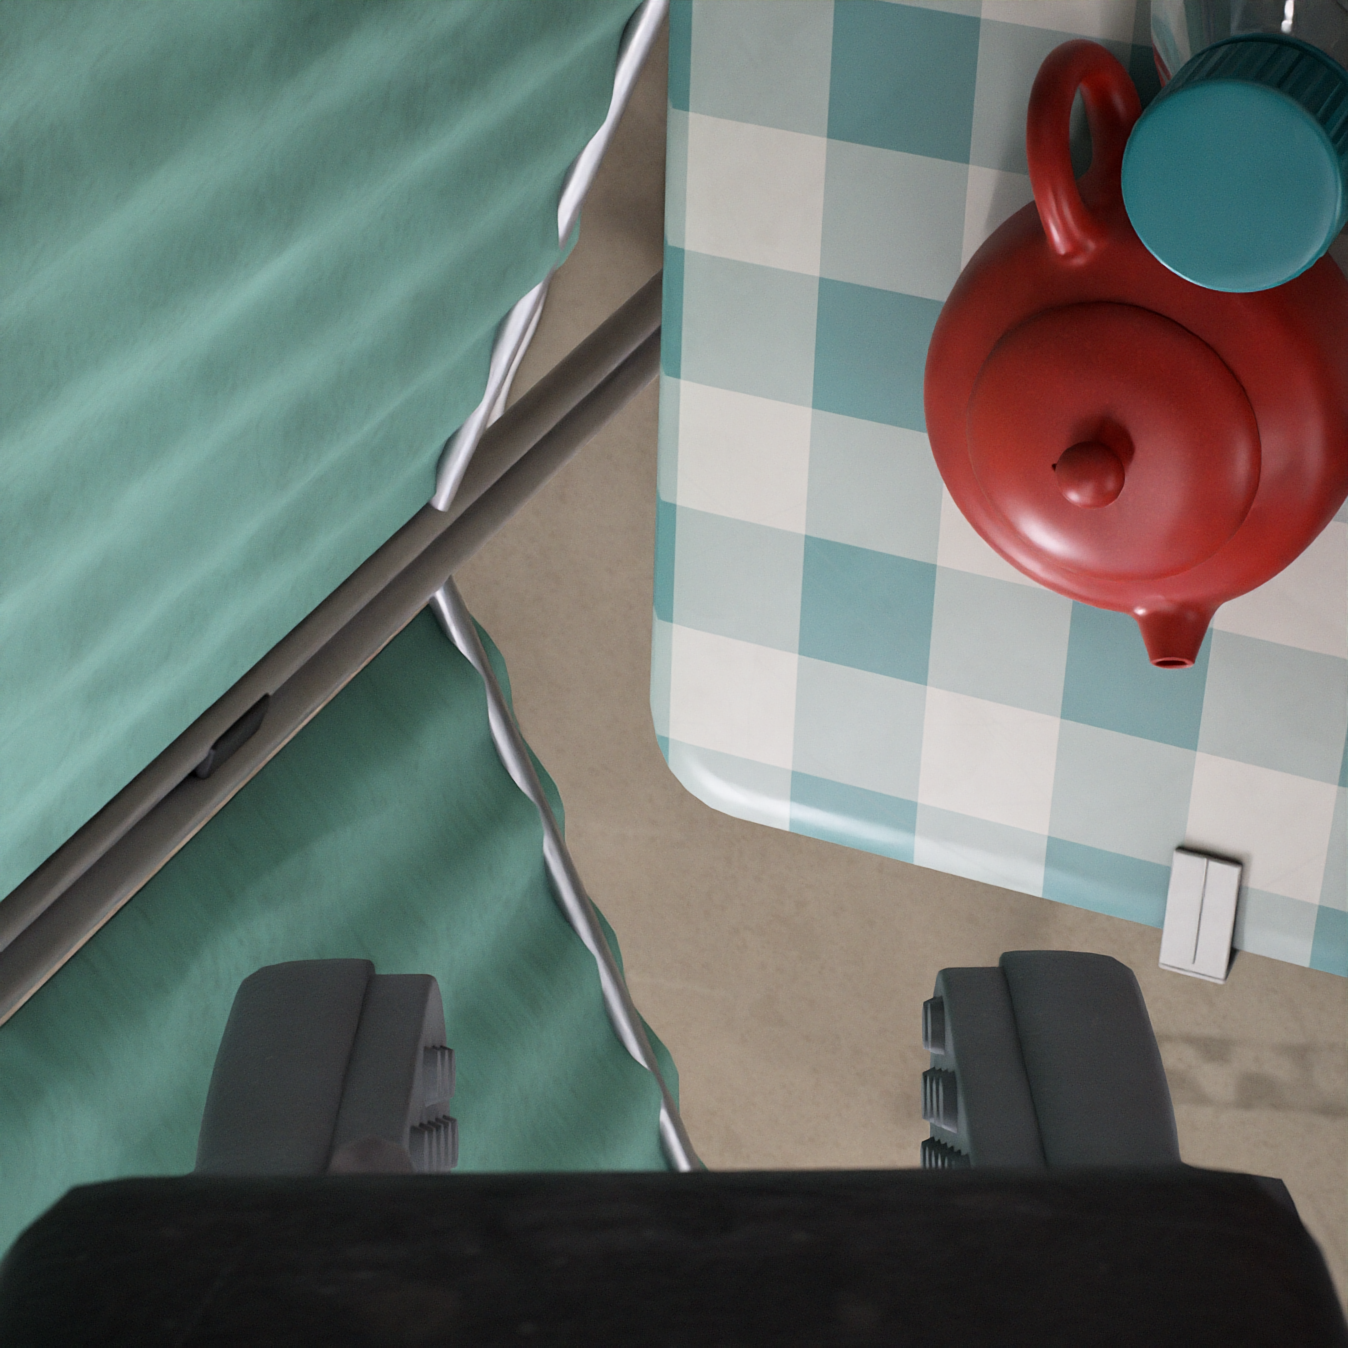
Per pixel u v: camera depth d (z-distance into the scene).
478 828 1.350
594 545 1.687
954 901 1.702
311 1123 0.152
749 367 0.719
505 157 1.121
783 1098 1.817
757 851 1.740
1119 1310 0.070
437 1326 0.070
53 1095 1.106
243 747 1.214
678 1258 0.073
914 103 0.672
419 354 1.149
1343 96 0.433
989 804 0.749
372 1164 0.080
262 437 1.048
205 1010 1.183
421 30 0.946
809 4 0.671
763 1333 0.070
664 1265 0.073
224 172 0.864
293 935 1.236
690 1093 1.844
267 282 0.962
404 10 0.911
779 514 0.734
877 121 0.678
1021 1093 0.154
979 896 1.694
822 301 0.703
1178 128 0.431
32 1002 1.114
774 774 0.770
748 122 0.690
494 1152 1.333
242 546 1.110
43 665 0.956
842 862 1.720
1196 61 0.440
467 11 0.982
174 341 0.900
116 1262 0.073
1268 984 1.647
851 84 0.676
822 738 0.759
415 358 1.147
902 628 0.736
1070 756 0.734
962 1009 0.163
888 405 0.709
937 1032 0.165
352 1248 0.073
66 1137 1.110
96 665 1.026
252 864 1.219
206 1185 0.077
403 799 1.306
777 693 0.759
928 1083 0.168
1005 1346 0.069
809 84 0.680
